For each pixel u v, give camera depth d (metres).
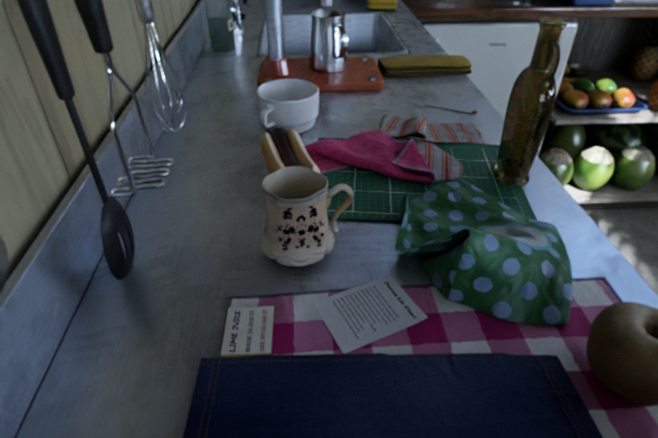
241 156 0.727
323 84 0.930
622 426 0.371
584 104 1.829
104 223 0.449
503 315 0.459
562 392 0.393
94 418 0.378
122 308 0.474
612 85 1.943
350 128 0.806
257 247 0.551
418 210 0.602
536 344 0.436
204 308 0.474
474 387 0.397
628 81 2.144
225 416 0.376
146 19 0.611
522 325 0.455
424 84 0.972
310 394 0.392
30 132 0.443
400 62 1.014
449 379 0.403
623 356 0.360
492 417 0.375
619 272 0.516
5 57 0.408
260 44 1.199
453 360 0.419
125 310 0.472
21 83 0.431
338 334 0.445
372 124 0.818
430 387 0.397
